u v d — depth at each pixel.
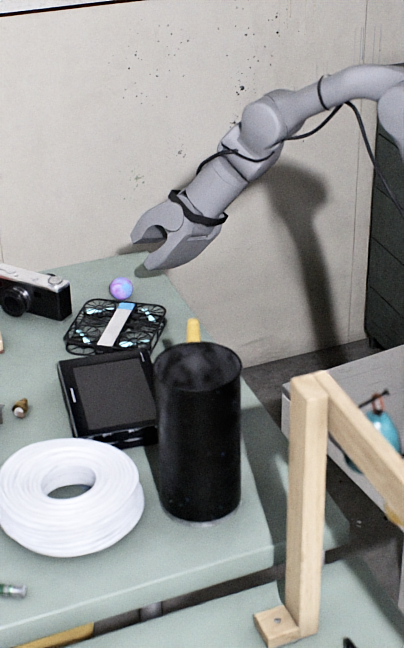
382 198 2.994
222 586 2.483
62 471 1.399
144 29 2.599
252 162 1.621
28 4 2.457
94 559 1.325
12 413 1.565
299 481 1.179
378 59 2.891
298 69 2.811
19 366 1.662
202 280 2.997
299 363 3.220
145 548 1.341
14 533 1.323
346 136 2.964
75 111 2.626
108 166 2.727
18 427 1.538
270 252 3.043
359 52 2.858
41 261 2.777
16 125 2.585
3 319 1.771
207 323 3.071
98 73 2.605
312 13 2.753
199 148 2.804
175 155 2.787
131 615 2.409
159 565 1.318
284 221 3.013
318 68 2.833
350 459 1.166
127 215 2.813
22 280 1.750
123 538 1.356
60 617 1.263
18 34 2.487
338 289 3.200
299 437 1.153
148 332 1.740
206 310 3.049
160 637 1.284
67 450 1.409
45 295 1.743
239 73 2.750
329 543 1.385
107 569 1.312
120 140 2.707
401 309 3.023
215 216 1.696
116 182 2.757
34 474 1.371
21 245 2.734
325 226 3.076
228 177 1.645
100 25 2.552
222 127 2.802
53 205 2.718
